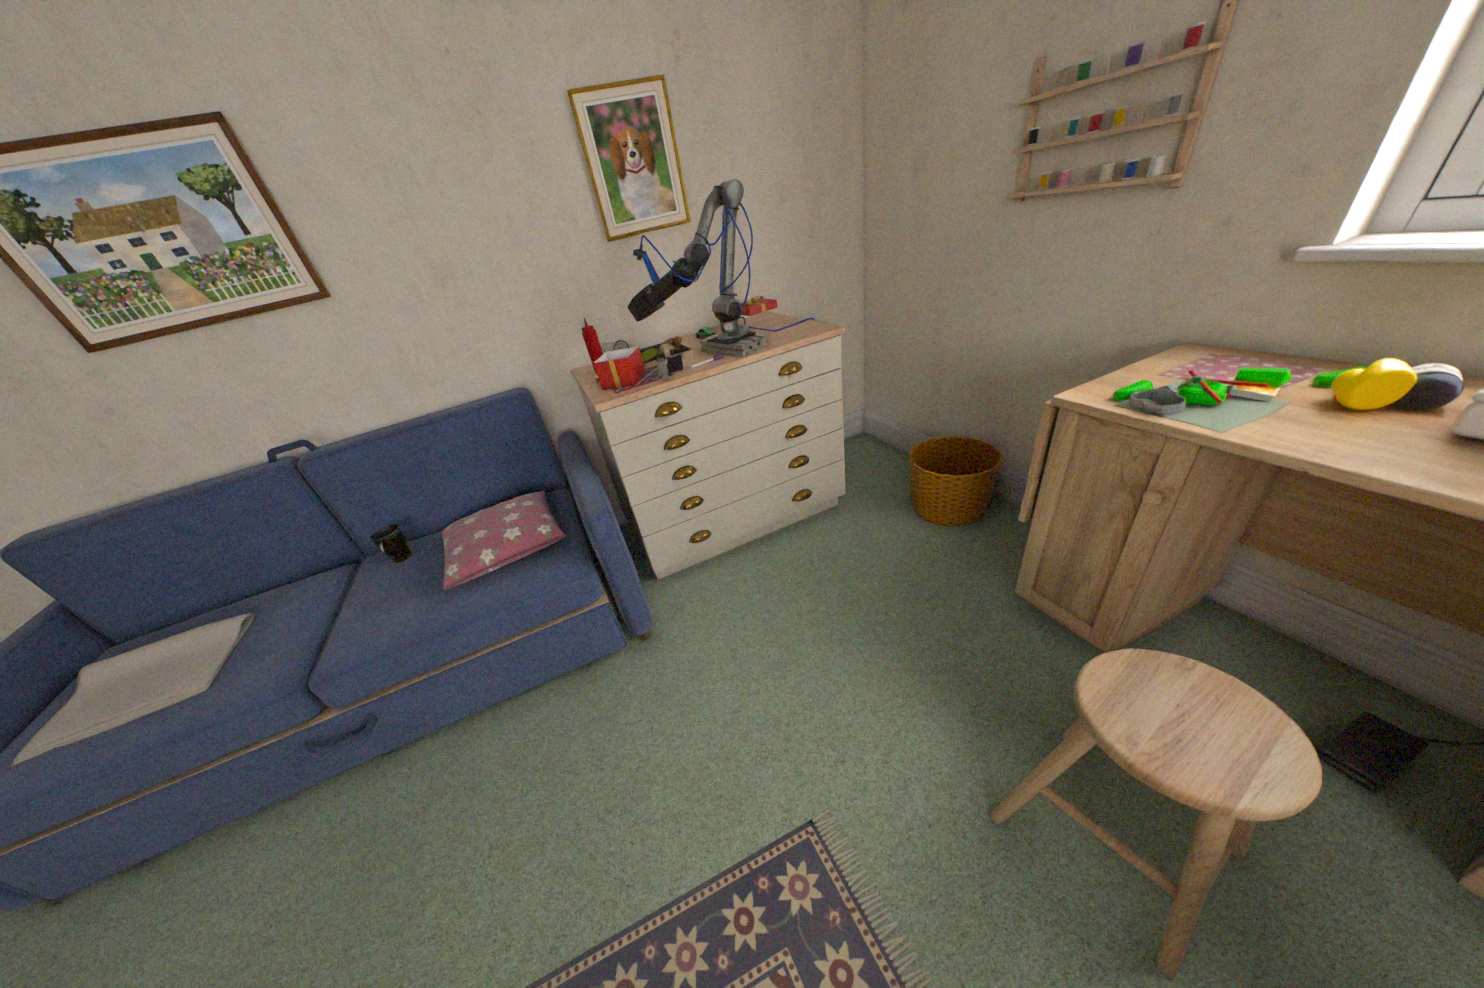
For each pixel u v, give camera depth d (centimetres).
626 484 168.9
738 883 106.0
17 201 126.0
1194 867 74.2
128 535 152.8
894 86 180.4
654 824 120.3
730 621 173.5
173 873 134.2
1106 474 112.6
